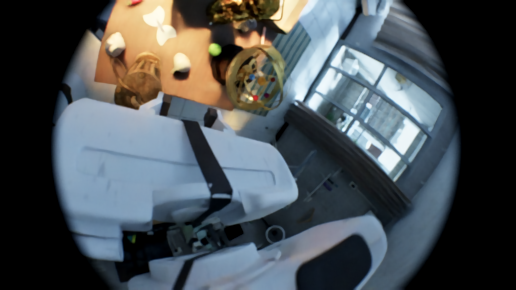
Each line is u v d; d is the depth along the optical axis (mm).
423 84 888
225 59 366
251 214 87
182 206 59
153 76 144
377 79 1390
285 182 123
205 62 389
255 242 2081
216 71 426
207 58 383
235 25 349
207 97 485
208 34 327
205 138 92
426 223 535
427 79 823
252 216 97
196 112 1263
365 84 1522
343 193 1693
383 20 1089
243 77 279
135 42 215
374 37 1283
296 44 1360
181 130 88
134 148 57
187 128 89
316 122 1977
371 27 1273
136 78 129
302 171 1996
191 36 303
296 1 311
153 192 53
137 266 769
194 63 369
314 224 1924
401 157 1215
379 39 1187
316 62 1789
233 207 89
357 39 1484
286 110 2174
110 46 147
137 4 146
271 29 423
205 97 479
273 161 139
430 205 615
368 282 643
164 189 53
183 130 89
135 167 54
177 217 65
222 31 343
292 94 1986
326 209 1831
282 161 145
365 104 1575
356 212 1527
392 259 636
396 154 1297
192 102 1166
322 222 1843
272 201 87
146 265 845
